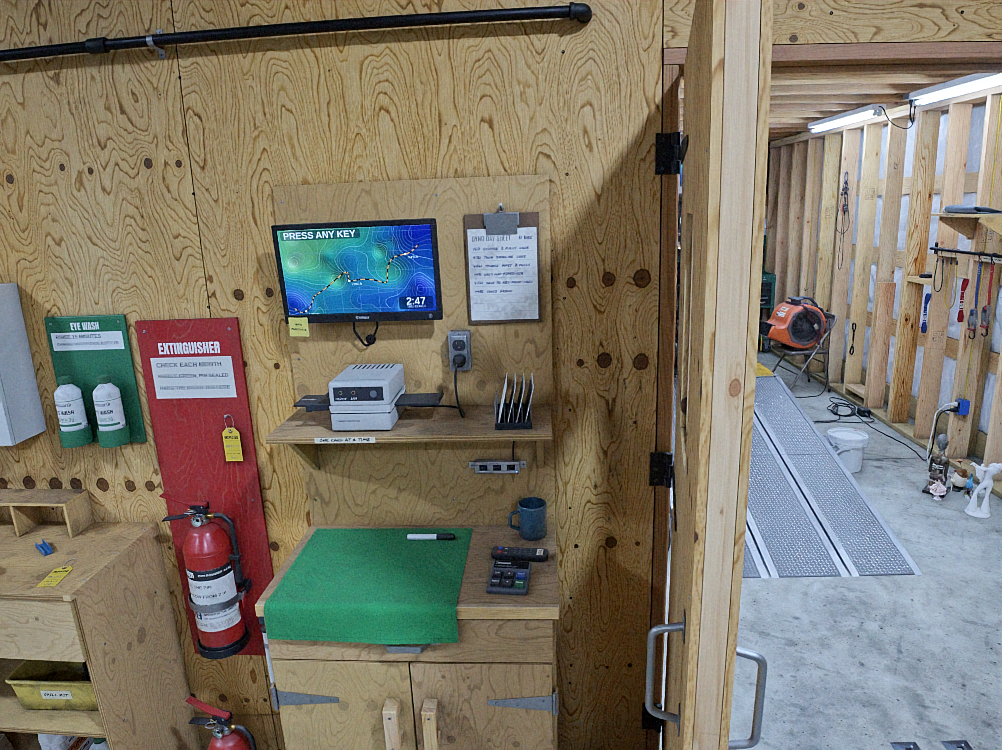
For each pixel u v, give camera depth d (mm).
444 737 1595
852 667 2536
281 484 1910
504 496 1865
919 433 4817
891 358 5704
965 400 4286
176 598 2031
